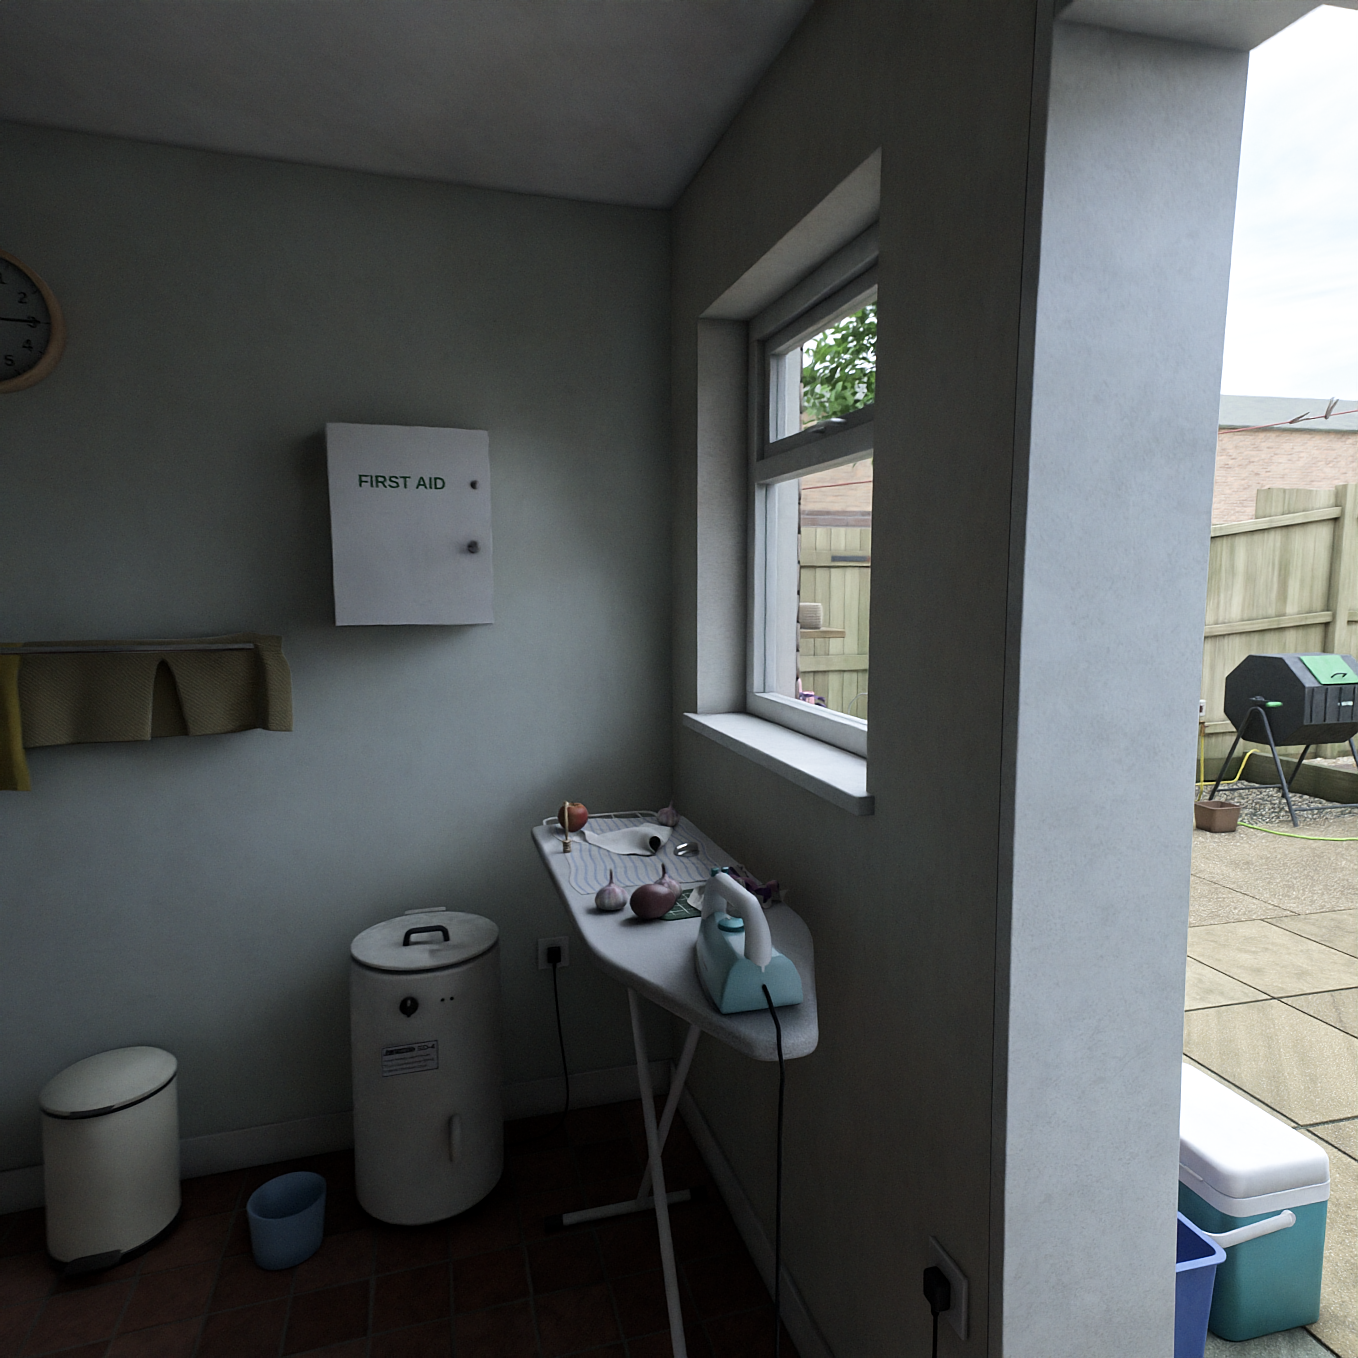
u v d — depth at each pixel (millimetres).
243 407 2165
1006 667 1100
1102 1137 1180
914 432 1283
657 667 2510
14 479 2057
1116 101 1034
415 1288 1936
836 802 1488
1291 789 6419
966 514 1169
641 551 2465
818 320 1914
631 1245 2049
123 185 2060
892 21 1317
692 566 2311
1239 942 3761
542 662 2420
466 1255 2027
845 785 1499
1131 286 1064
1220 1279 1816
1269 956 3627
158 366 2110
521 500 2363
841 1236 1602
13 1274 2010
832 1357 1644
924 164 1244
